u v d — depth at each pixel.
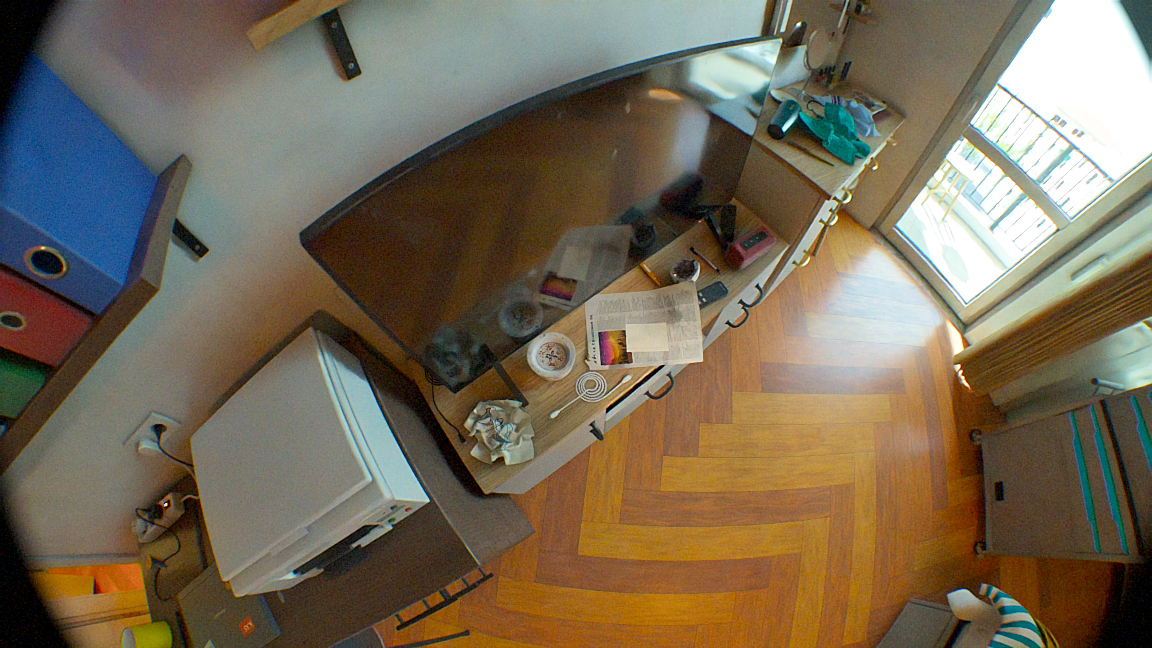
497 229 0.533
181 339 0.393
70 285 0.107
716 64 0.540
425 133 0.543
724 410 1.344
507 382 0.840
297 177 0.426
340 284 0.398
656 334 0.936
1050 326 0.727
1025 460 0.756
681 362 0.912
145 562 0.373
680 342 0.924
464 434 0.827
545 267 0.690
